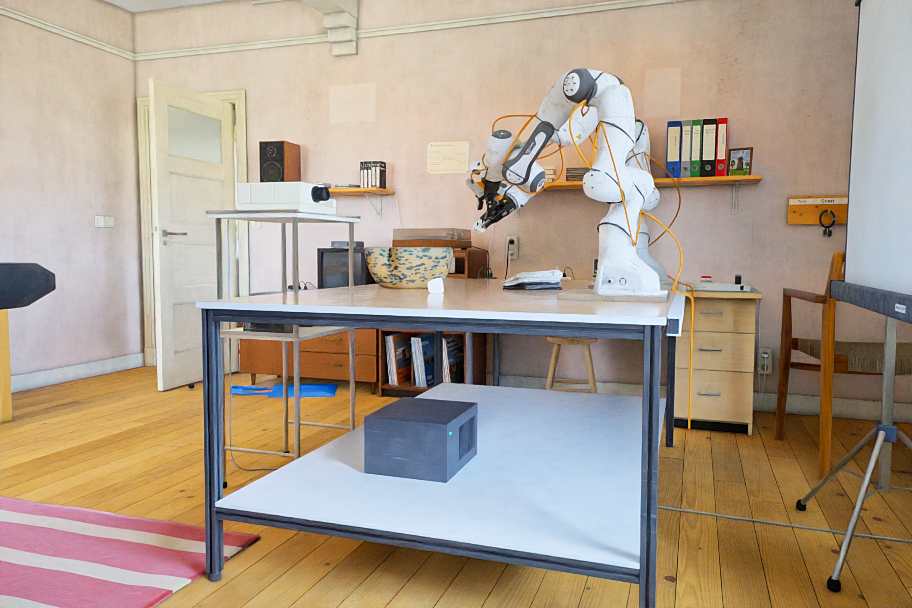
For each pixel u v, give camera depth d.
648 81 4.192
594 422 2.867
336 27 4.735
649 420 1.552
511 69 4.465
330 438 3.450
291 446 3.308
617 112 2.063
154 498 2.623
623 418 2.940
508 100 4.485
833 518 2.463
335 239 4.975
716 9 4.043
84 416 3.911
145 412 4.004
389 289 2.560
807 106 3.921
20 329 4.605
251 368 4.740
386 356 4.481
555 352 3.927
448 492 2.027
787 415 4.000
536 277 2.583
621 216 2.083
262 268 5.198
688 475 2.911
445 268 2.621
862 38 2.455
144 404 4.211
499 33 4.476
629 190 2.074
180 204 4.696
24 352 4.636
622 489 2.063
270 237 5.156
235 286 5.249
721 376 3.564
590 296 2.012
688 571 2.041
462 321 1.672
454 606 1.829
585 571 1.615
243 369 4.763
